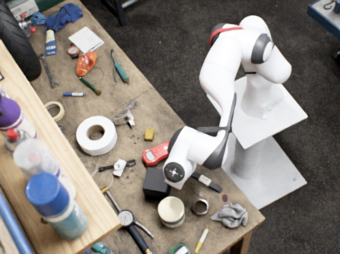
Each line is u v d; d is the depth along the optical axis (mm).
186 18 3384
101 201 959
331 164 2690
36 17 2246
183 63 3166
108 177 1783
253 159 2438
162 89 3065
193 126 2897
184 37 3289
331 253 2425
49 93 2018
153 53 3234
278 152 2743
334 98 2925
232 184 1728
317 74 3032
